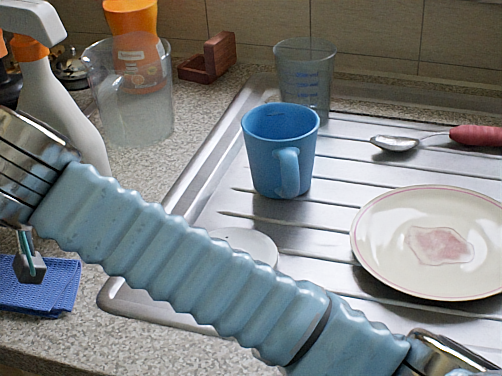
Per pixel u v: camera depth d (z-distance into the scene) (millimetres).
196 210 728
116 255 403
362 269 645
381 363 416
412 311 597
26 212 402
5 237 706
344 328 417
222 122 863
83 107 924
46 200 405
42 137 393
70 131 640
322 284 632
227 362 558
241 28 973
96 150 660
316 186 756
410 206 702
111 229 402
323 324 423
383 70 948
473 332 571
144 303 616
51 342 584
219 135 840
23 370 635
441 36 884
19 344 583
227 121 865
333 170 779
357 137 827
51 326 600
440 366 399
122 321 602
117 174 789
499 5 828
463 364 393
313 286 437
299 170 709
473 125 800
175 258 410
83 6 1029
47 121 636
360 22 909
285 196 690
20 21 572
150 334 588
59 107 631
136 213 408
